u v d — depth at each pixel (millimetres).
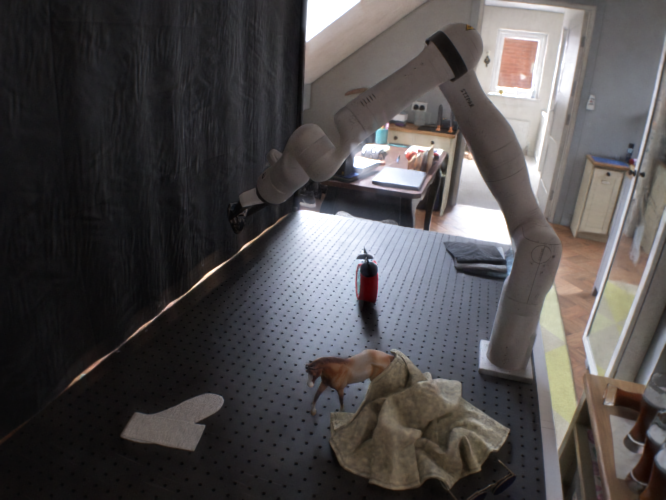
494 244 1716
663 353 1466
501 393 945
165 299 1177
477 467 727
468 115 847
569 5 3640
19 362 748
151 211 1054
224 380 941
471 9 3934
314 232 1728
